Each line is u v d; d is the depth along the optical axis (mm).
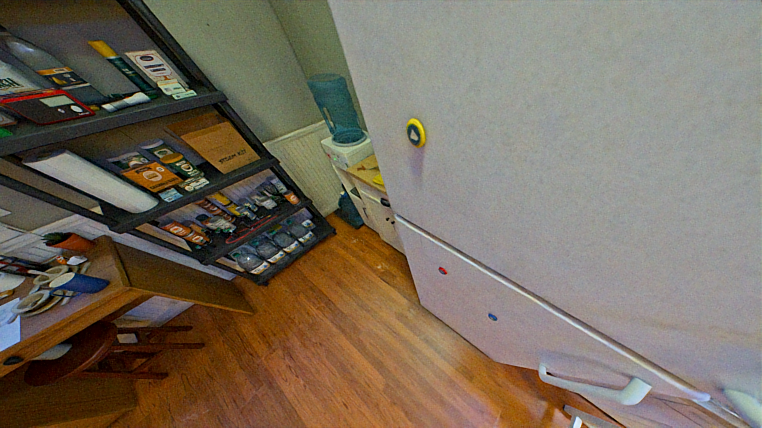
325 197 2013
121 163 928
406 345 1355
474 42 142
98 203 972
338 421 1116
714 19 85
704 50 91
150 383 1224
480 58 147
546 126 152
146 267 1057
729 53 88
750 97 93
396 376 1246
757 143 101
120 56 833
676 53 96
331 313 1490
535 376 1246
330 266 1744
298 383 1224
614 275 212
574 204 183
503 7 121
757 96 92
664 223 150
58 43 731
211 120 1069
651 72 105
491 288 440
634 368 318
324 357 1311
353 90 1181
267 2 1073
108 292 821
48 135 646
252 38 1096
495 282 405
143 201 895
